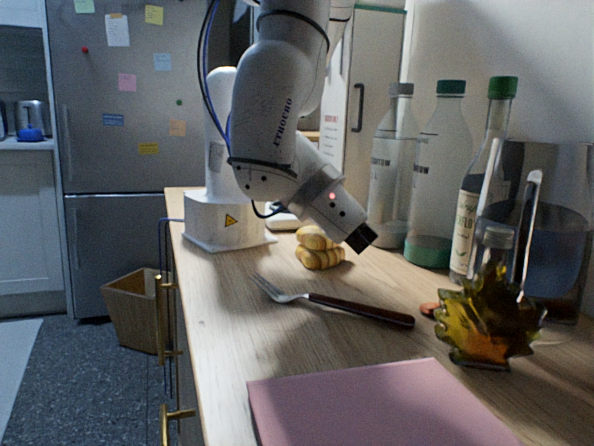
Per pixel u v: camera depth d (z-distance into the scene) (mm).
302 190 501
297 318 481
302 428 290
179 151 2161
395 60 818
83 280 2174
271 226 809
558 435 317
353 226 495
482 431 293
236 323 464
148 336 1957
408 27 859
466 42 704
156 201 2186
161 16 1993
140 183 2143
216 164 698
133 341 2011
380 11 786
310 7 461
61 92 1949
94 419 1569
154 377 1824
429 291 568
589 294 520
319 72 487
